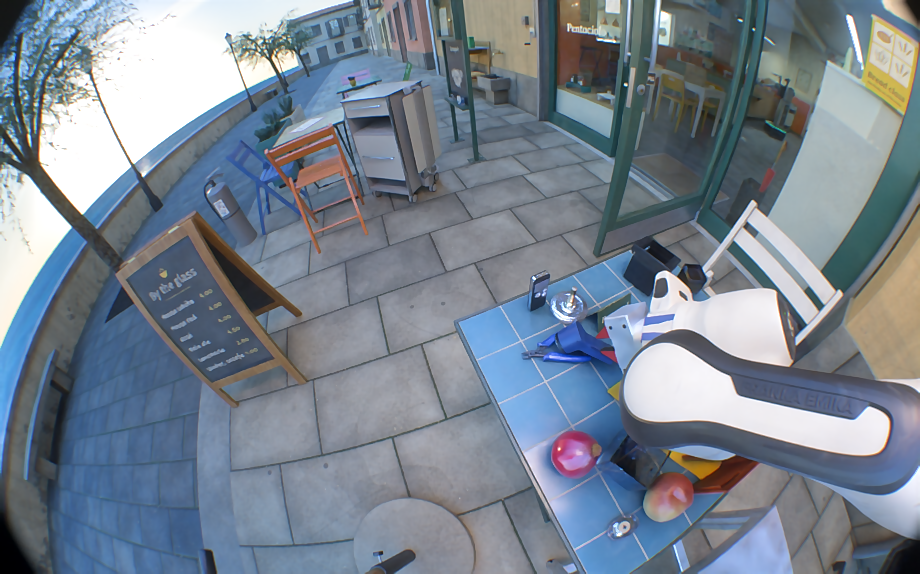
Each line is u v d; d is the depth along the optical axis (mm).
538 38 2411
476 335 586
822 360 670
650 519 310
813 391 76
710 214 1638
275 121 2681
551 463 408
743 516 322
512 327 589
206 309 905
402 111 1718
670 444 152
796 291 526
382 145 1857
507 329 587
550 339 549
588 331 562
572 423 448
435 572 684
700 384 147
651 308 320
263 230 2209
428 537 777
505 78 3494
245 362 1099
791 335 152
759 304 178
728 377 133
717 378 139
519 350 554
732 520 351
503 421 466
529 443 436
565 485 380
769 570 161
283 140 1809
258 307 1354
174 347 893
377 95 1573
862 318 446
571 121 2802
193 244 770
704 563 259
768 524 239
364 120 1929
